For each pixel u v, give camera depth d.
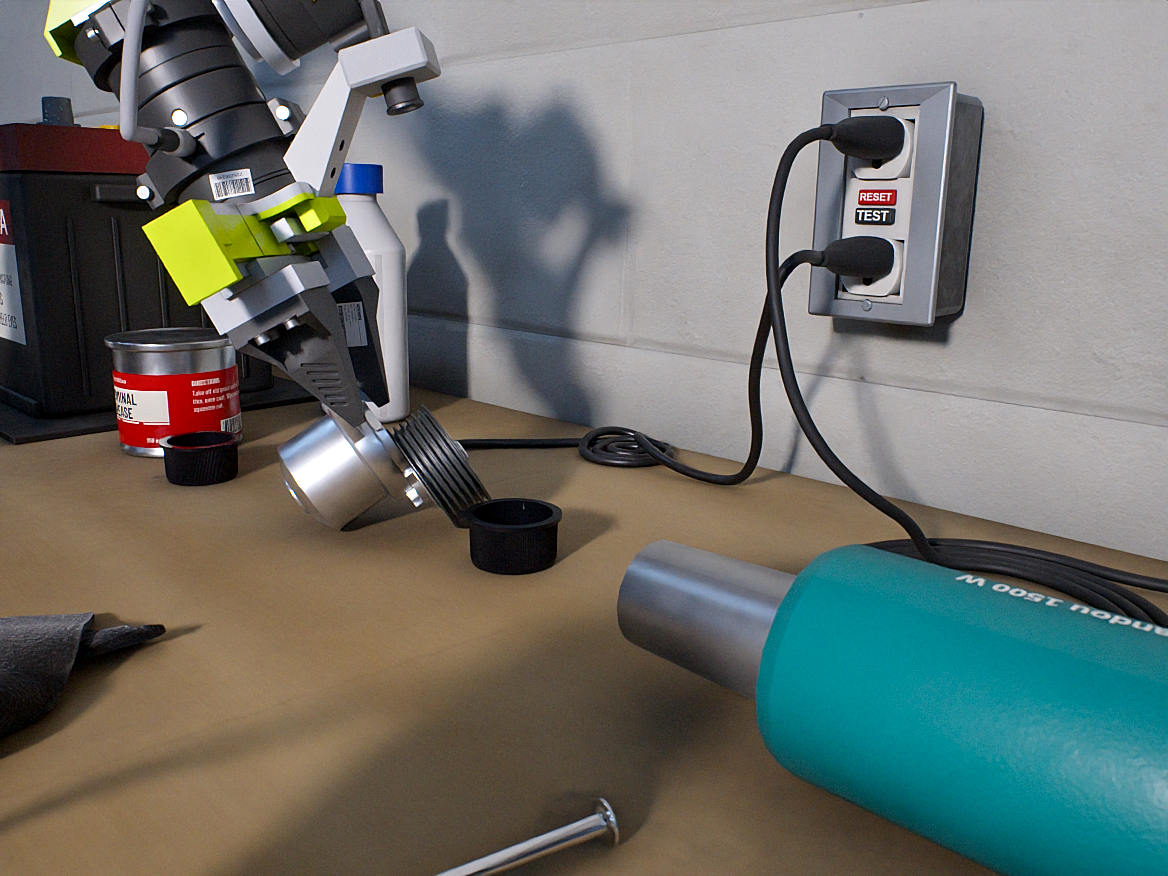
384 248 0.676
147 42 0.398
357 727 0.299
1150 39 0.434
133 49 0.353
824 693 0.240
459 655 0.348
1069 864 0.203
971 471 0.522
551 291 0.727
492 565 0.423
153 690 0.320
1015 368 0.498
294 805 0.260
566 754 0.287
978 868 0.240
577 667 0.341
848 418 0.568
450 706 0.313
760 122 0.580
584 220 0.692
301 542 0.460
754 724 0.305
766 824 0.256
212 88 0.406
